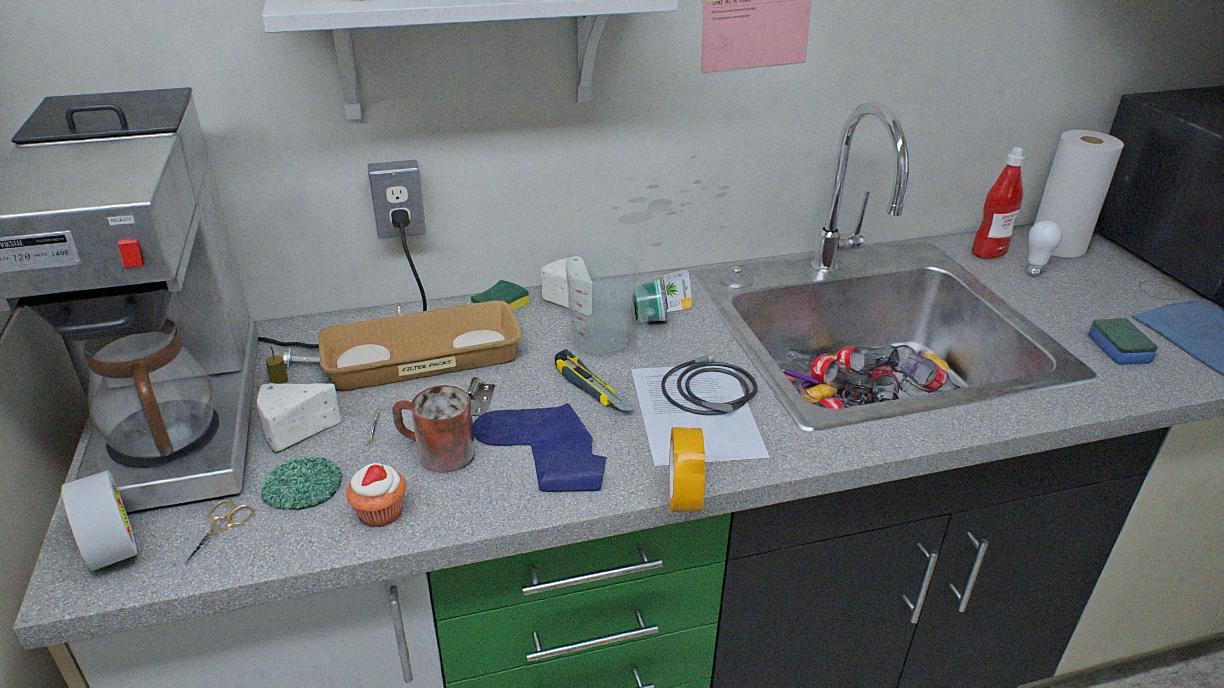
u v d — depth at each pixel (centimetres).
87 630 102.4
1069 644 177.4
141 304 103.1
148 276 98.8
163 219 98.4
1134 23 171.3
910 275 173.8
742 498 120.9
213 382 130.7
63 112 115.2
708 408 134.9
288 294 154.1
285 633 116.8
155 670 114.1
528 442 127.4
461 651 128.4
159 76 130.0
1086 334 154.0
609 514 115.7
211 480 114.6
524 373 142.2
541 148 152.2
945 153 175.9
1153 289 167.7
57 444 132.2
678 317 157.1
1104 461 146.2
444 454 120.0
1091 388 140.6
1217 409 140.0
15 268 94.3
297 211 146.6
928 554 142.2
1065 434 132.8
